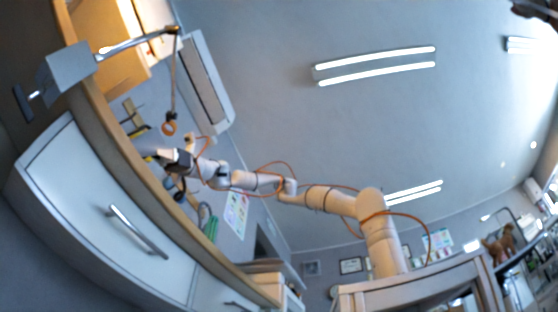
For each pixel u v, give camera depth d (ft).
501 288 2.387
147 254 1.200
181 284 1.417
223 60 5.815
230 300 2.010
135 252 1.104
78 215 0.772
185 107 4.997
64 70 0.579
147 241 1.097
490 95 5.659
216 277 1.956
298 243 11.658
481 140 6.997
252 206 8.103
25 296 0.659
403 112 6.577
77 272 1.539
